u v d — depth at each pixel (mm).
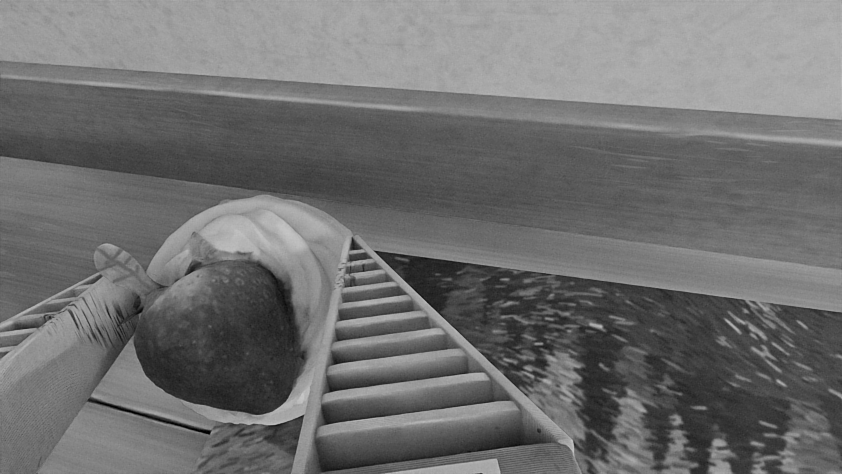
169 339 156
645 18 207
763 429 212
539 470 75
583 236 281
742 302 245
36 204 355
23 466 125
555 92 242
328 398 97
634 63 221
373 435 88
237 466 232
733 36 203
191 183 347
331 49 259
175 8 267
